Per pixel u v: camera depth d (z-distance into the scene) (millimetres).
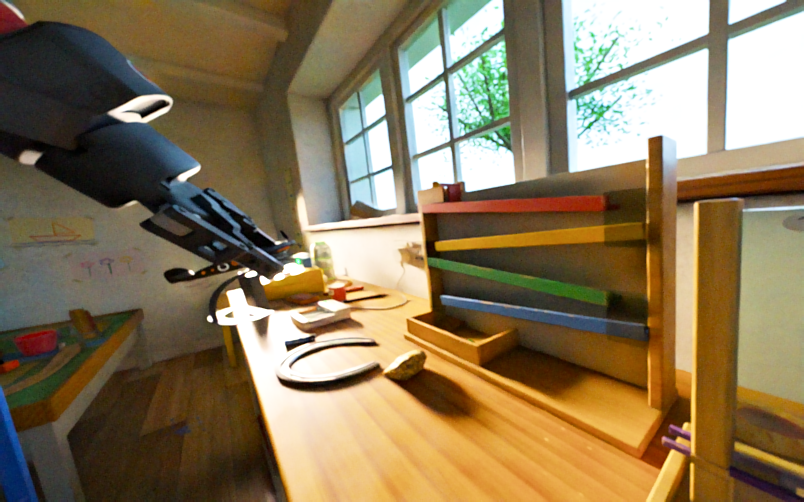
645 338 232
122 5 1064
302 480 202
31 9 1054
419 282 720
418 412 267
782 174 231
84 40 152
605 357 288
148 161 180
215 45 1319
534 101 608
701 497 153
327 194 1500
